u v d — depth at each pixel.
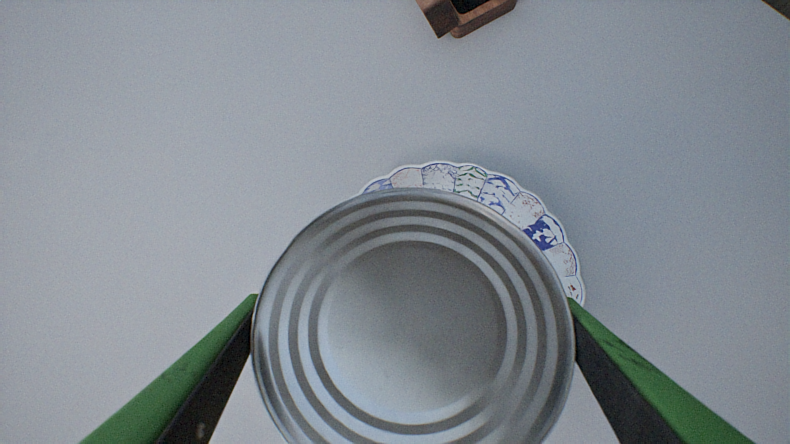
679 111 0.399
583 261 0.391
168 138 0.421
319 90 0.418
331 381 0.120
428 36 0.418
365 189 0.353
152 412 0.085
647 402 0.091
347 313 0.127
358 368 0.121
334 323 0.126
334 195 0.408
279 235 0.407
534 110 0.406
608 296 0.387
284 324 0.126
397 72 0.416
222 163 0.416
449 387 0.119
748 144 0.394
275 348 0.124
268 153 0.415
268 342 0.124
